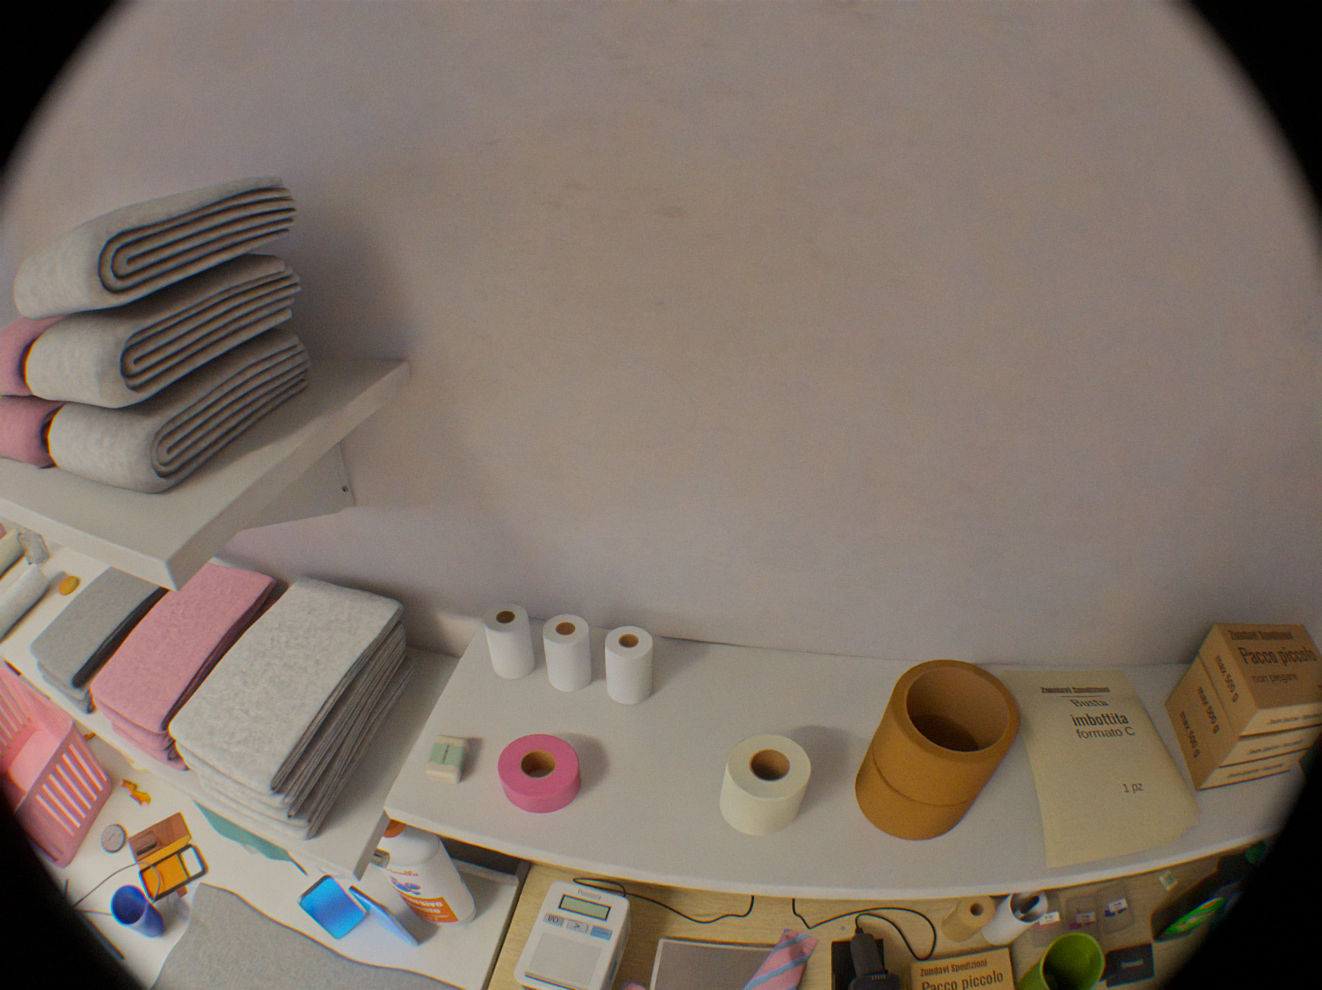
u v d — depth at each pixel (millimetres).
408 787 426
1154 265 341
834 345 429
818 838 398
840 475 476
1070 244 354
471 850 930
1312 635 447
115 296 245
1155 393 387
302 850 429
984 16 290
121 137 416
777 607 548
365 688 530
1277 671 336
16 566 691
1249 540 419
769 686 531
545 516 544
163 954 561
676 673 545
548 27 348
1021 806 398
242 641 522
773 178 380
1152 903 654
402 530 584
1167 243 330
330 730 473
